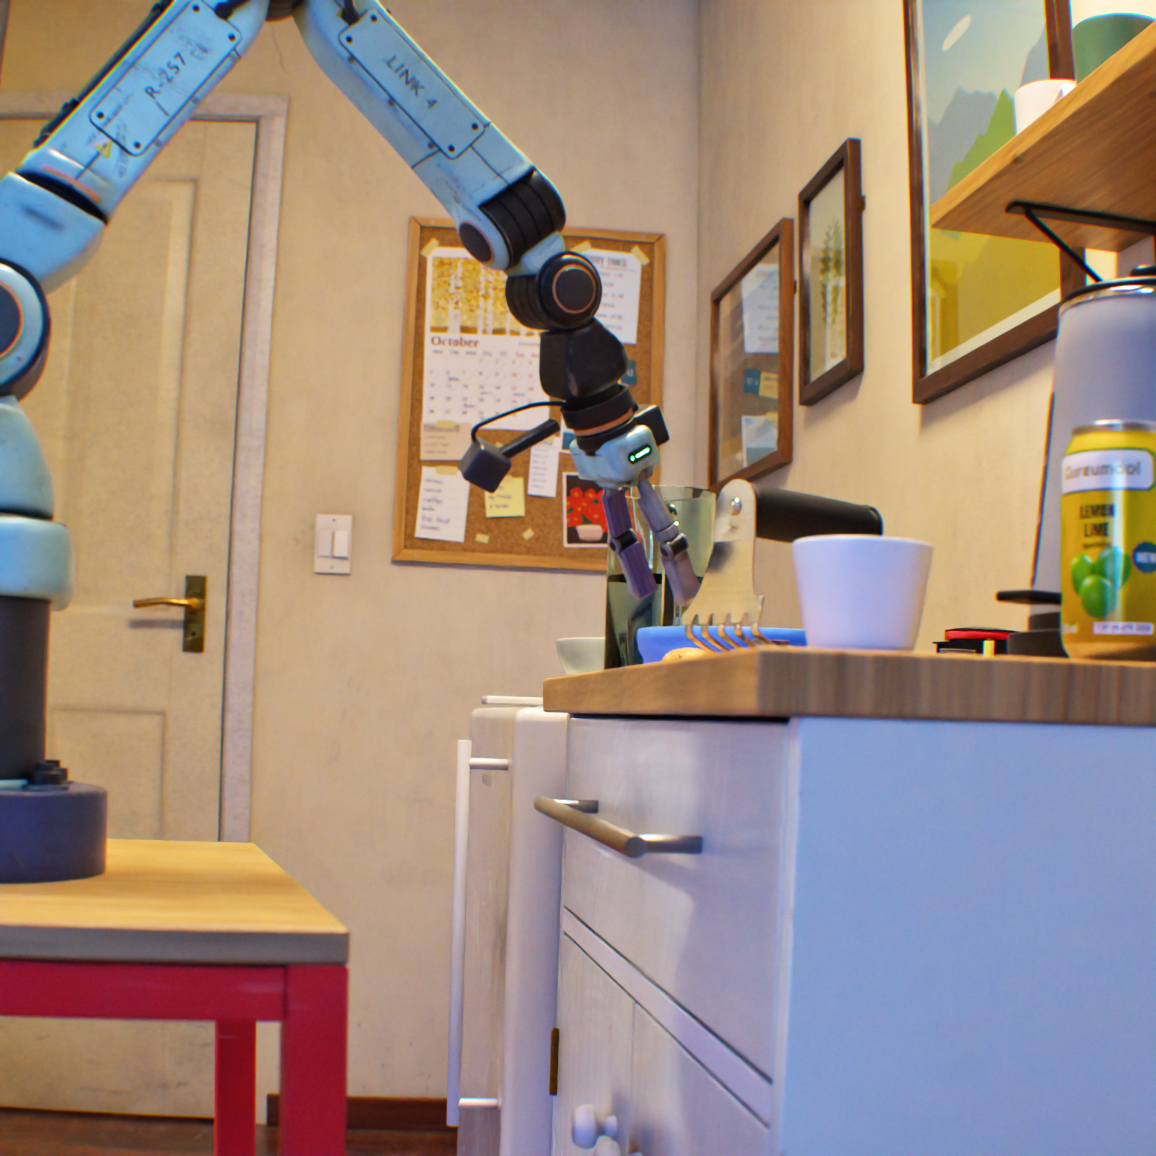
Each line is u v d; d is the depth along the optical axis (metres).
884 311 2.087
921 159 1.912
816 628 0.719
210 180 3.166
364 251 3.197
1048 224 1.339
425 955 3.184
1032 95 1.301
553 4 3.252
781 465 2.569
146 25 0.879
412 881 3.184
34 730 0.836
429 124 0.933
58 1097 3.096
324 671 3.173
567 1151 1.253
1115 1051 0.681
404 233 3.207
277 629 3.164
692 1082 0.831
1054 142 1.138
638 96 3.268
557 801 1.171
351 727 3.177
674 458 3.260
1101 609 0.730
